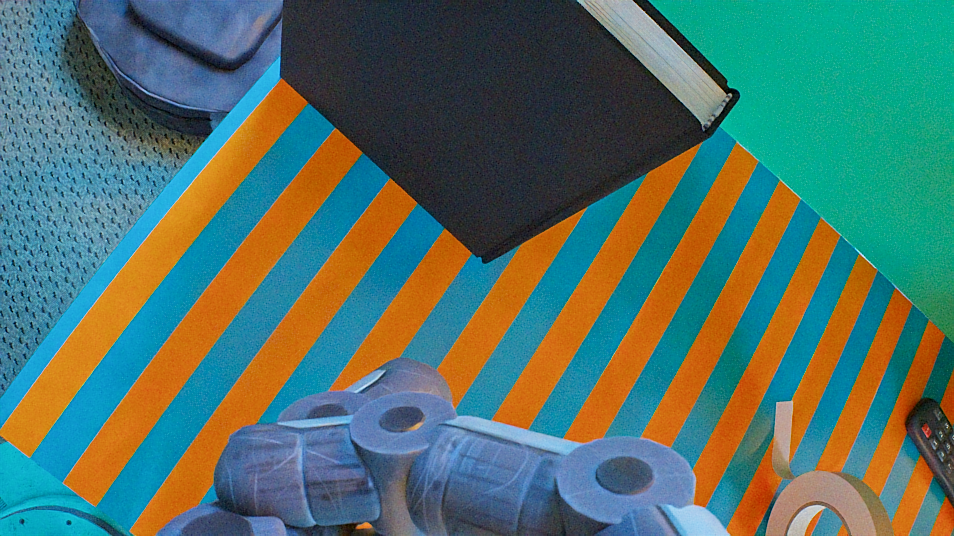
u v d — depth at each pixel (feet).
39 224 3.858
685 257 1.992
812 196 2.098
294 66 1.626
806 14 1.562
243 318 1.639
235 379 1.614
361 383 0.449
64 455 1.481
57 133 3.956
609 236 1.934
